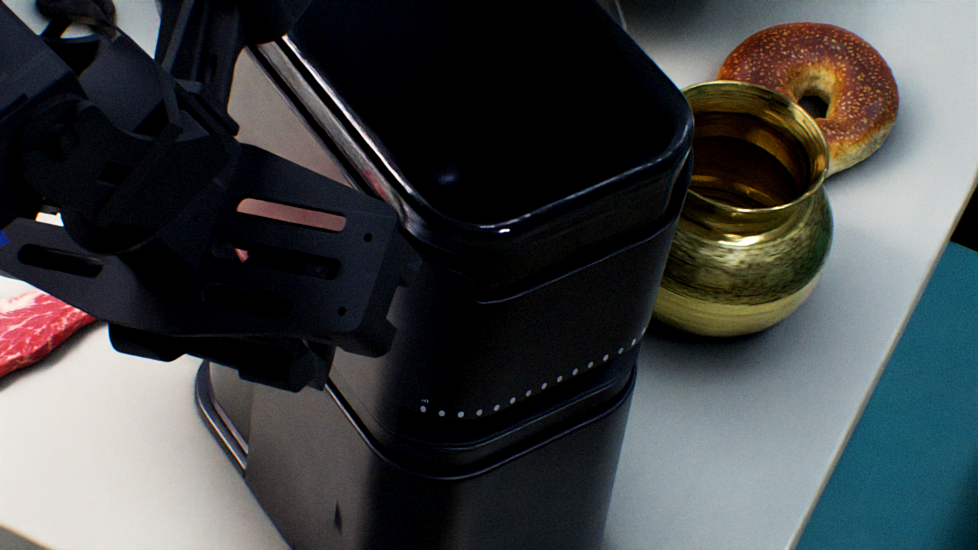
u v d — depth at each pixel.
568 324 0.927
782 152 1.180
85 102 0.665
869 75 1.295
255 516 1.098
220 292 0.772
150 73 0.710
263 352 0.787
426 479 0.967
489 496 0.987
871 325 1.217
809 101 1.319
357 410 0.977
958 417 1.565
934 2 1.384
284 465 1.058
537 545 1.041
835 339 1.208
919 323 1.615
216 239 0.763
